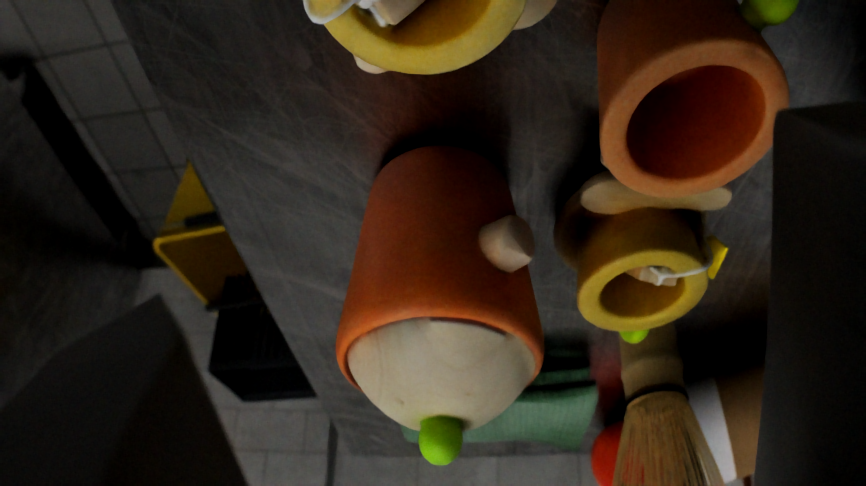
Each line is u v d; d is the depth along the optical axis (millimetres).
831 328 55
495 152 233
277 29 195
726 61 142
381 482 1471
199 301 1814
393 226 208
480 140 229
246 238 284
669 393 268
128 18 192
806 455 64
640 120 181
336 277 304
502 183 229
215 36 198
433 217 204
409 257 196
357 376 208
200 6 189
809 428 63
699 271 217
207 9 190
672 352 279
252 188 256
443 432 194
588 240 236
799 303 66
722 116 175
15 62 1405
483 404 196
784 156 68
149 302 67
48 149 1442
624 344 294
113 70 1427
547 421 385
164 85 215
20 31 1332
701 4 148
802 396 66
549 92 209
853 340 51
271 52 202
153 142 1617
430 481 1456
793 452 70
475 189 215
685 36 142
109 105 1516
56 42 1359
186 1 187
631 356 286
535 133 224
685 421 257
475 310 184
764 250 269
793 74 192
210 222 1252
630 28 158
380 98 216
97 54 1389
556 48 195
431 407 194
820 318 58
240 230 279
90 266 1616
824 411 58
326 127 228
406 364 190
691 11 147
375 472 1486
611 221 228
